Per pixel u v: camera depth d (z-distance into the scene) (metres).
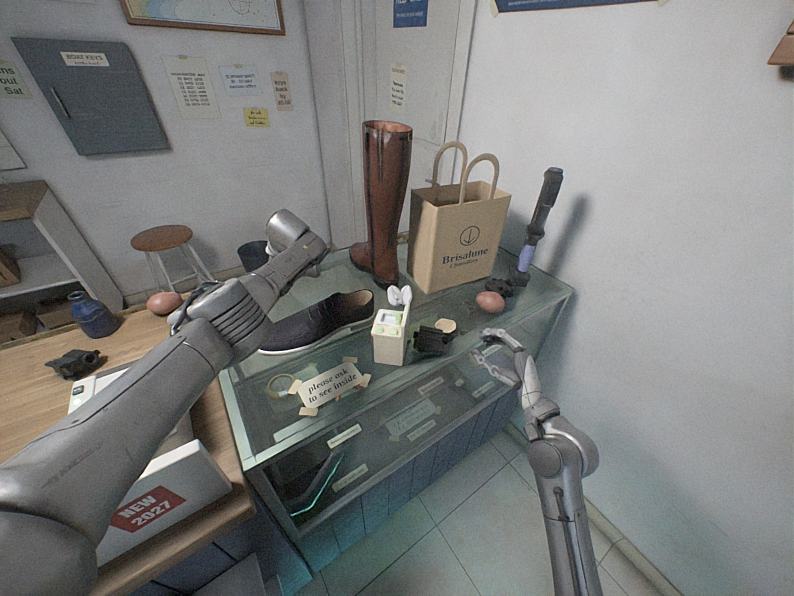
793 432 0.693
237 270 2.530
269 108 2.068
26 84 1.469
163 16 1.582
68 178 1.714
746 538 0.842
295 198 2.493
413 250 0.916
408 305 0.667
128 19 1.524
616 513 1.181
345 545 1.063
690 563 1.000
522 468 1.443
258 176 2.252
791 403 0.681
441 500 1.325
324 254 0.706
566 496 0.419
